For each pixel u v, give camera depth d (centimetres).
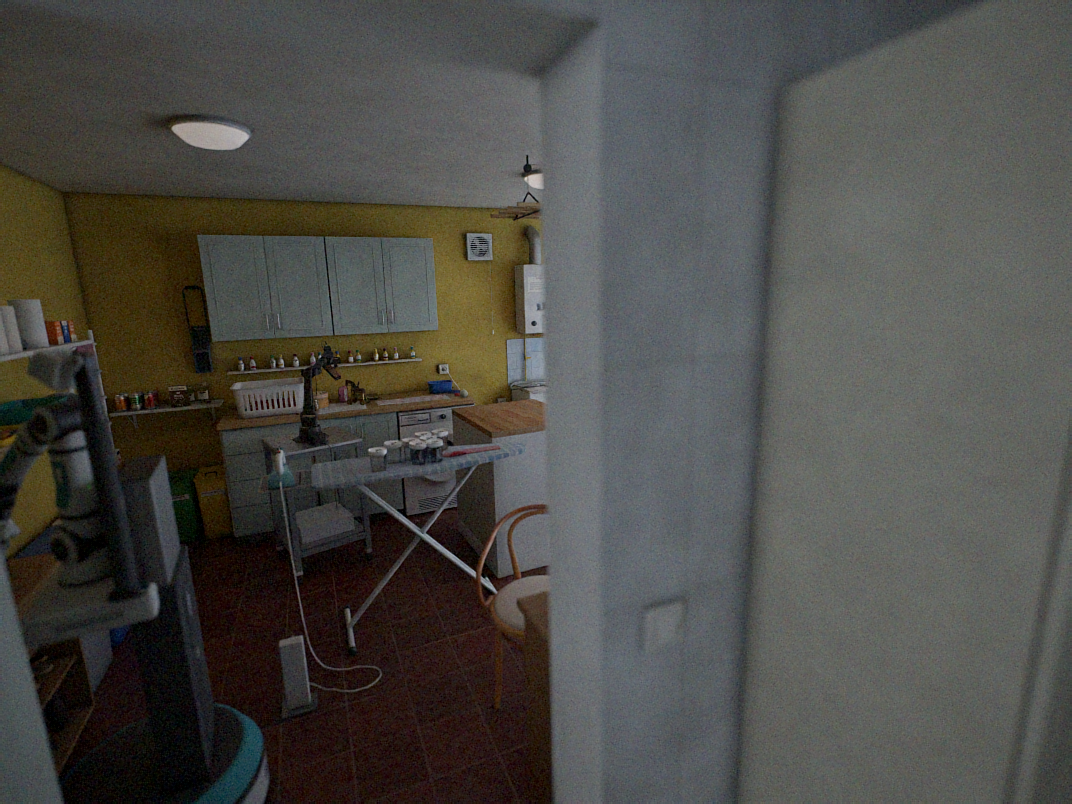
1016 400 57.2
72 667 216.5
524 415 347.5
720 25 74.8
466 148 272.8
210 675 247.9
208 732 171.3
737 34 76.1
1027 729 59.5
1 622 104.4
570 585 94.7
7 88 182.8
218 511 388.8
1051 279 53.5
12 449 149.8
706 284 81.7
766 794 98.3
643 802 96.4
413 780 191.3
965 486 62.6
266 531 381.9
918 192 64.0
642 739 93.5
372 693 233.9
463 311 468.9
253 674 247.8
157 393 383.4
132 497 144.7
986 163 57.5
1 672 102.8
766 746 97.1
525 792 185.5
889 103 66.1
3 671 103.4
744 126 79.3
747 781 102.8
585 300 79.1
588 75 72.0
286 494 311.3
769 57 78.9
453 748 204.4
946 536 65.1
